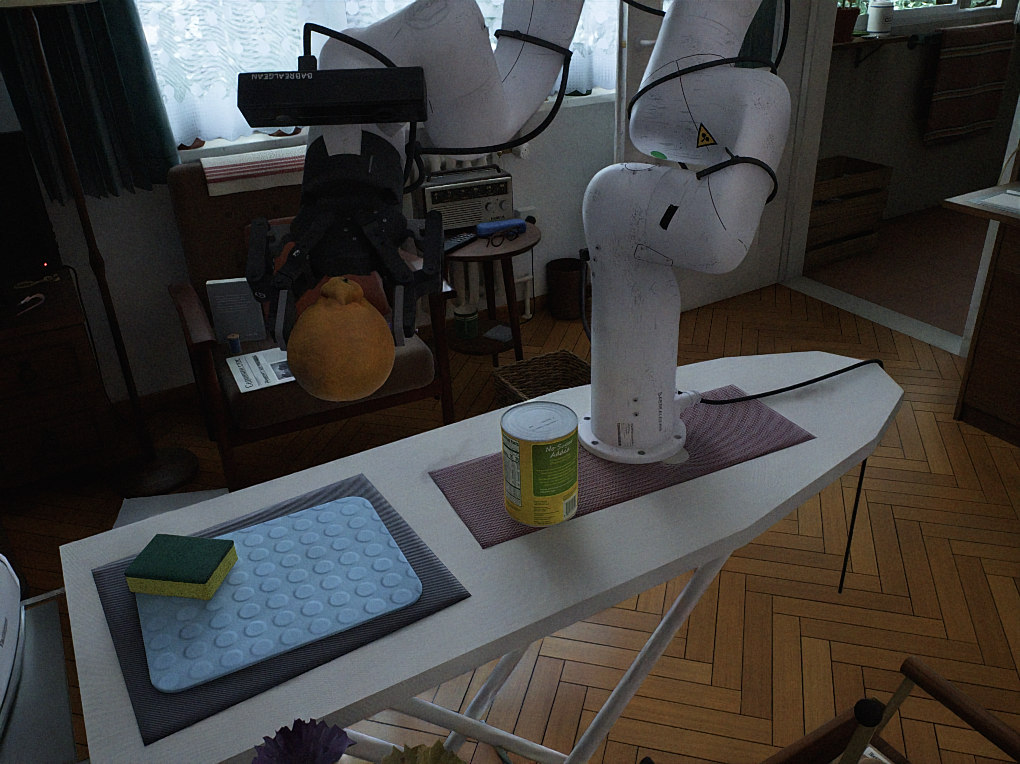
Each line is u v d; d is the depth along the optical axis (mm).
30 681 696
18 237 2220
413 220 614
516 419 828
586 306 3516
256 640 709
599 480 906
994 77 4264
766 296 3545
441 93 669
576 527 836
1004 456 2427
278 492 907
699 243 782
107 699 663
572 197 3377
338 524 847
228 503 892
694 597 961
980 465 2391
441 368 2301
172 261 2699
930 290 3543
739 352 3084
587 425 988
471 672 1779
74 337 2187
